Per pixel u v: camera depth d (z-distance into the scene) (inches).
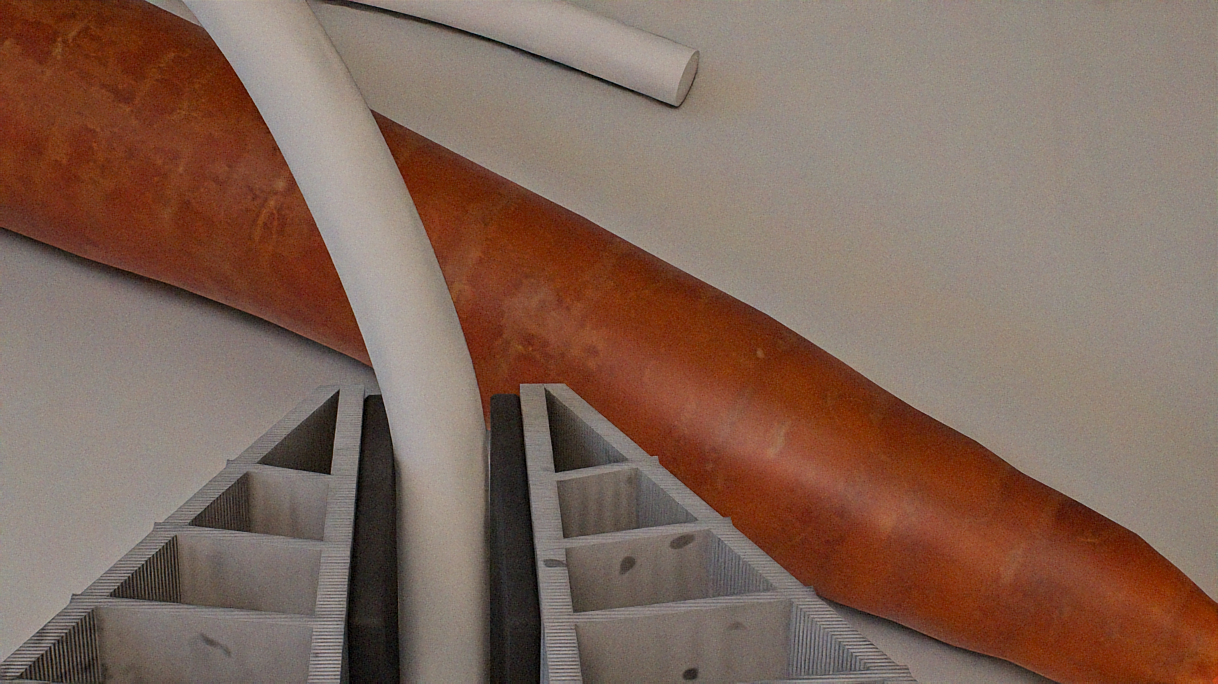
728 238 8.36
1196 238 8.39
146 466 7.86
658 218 8.41
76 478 7.83
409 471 5.38
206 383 8.03
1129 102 8.71
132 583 4.63
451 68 8.76
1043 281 8.28
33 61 7.56
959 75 8.77
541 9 8.60
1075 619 7.02
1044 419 7.98
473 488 5.40
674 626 4.51
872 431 7.14
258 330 8.15
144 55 7.60
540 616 4.61
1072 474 7.87
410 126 8.62
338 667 4.25
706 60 8.79
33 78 7.55
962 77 8.76
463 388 5.34
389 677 4.93
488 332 7.29
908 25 8.89
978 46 8.84
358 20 8.88
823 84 8.74
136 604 4.48
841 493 7.07
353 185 5.18
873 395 7.28
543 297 7.27
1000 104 8.70
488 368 7.32
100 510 7.77
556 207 7.58
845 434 7.12
